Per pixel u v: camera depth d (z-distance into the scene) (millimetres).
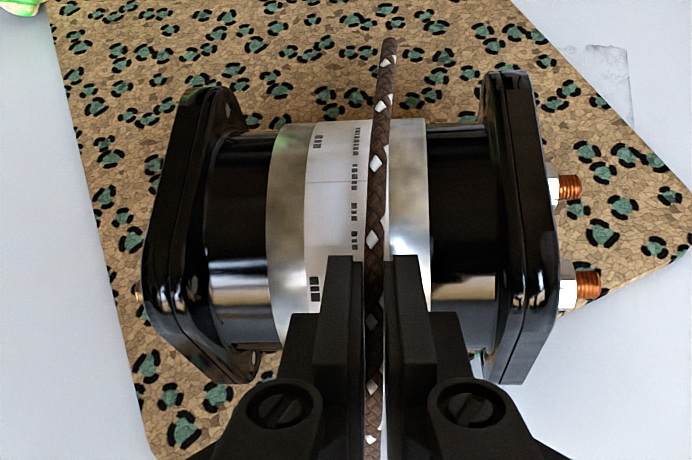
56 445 186
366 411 124
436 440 73
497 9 261
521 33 252
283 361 97
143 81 262
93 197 231
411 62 250
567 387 179
